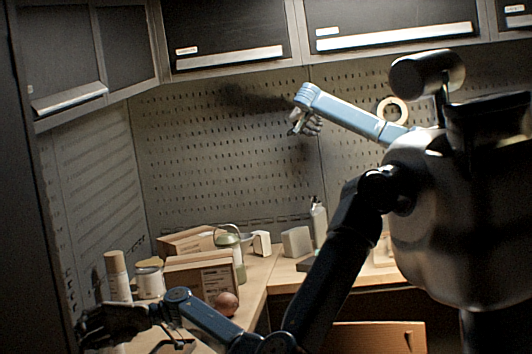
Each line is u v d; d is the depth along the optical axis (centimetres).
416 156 217.7
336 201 344.2
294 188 345.4
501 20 303.2
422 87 220.4
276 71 337.3
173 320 236.1
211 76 321.3
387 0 307.4
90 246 289.8
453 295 208.5
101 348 238.8
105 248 304.1
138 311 233.4
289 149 350.7
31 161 123.8
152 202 354.5
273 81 338.2
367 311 358.1
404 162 222.3
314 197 332.4
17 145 119.5
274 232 350.1
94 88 246.2
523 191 206.0
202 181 349.9
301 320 204.0
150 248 357.2
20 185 119.1
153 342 258.7
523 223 206.4
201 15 317.4
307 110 305.1
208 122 344.8
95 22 258.8
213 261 280.9
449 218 208.7
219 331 217.8
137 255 339.1
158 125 356.0
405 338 279.6
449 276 208.3
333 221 218.5
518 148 206.5
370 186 216.4
